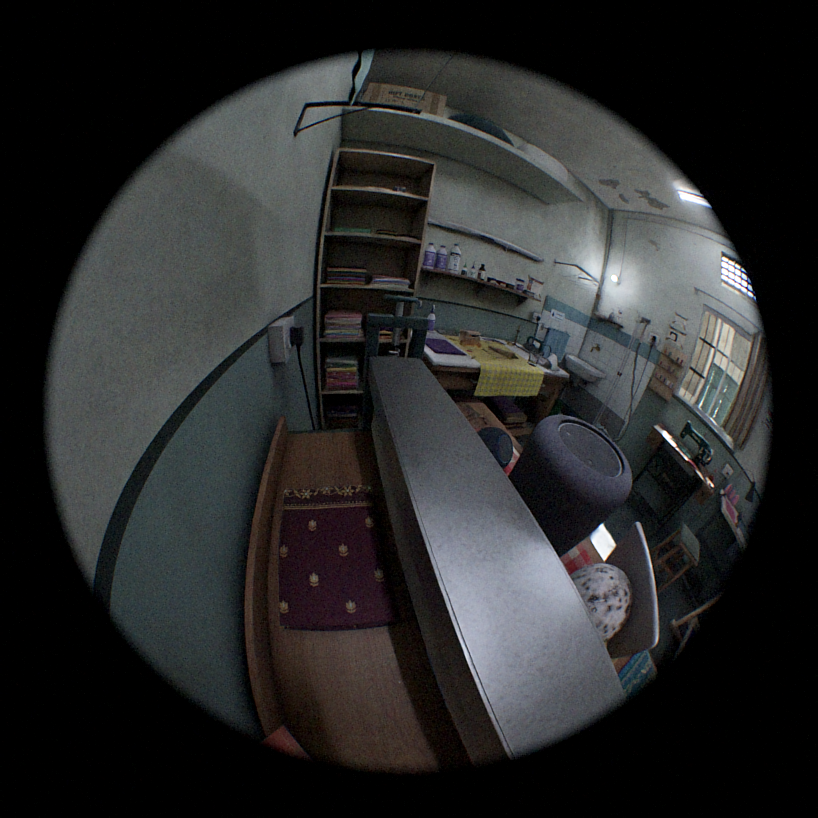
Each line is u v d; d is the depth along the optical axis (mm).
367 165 814
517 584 146
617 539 1043
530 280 1647
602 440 250
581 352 2253
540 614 116
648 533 1008
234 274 256
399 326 520
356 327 1320
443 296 1610
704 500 493
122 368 74
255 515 316
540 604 125
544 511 221
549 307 1841
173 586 84
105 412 56
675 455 919
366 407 628
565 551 230
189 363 184
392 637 232
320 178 614
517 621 115
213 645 83
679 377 1001
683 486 844
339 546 342
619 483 172
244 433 360
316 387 1535
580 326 2061
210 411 240
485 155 765
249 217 232
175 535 122
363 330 1540
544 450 231
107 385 57
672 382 1090
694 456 749
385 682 158
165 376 139
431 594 163
